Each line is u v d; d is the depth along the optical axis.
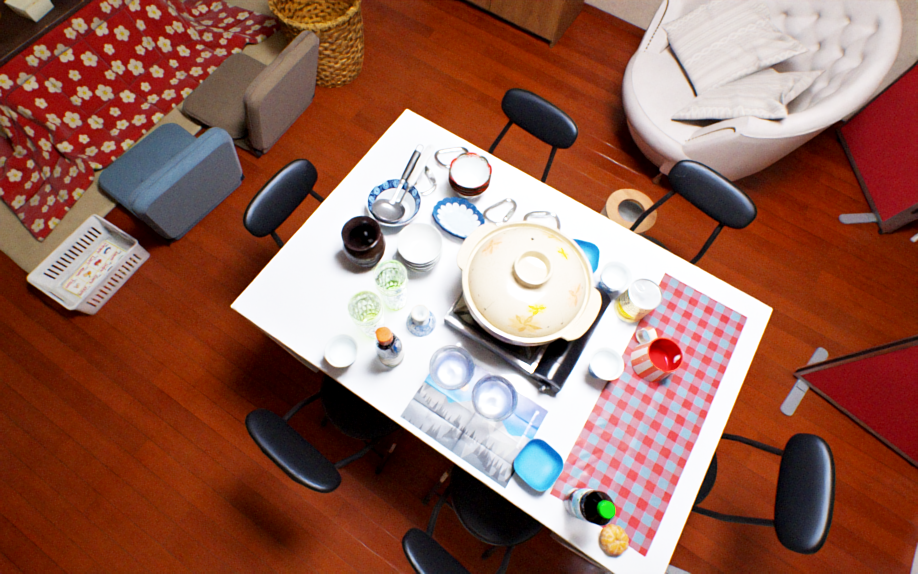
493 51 2.476
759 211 2.158
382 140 1.381
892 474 1.747
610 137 2.289
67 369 1.795
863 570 1.626
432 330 1.165
